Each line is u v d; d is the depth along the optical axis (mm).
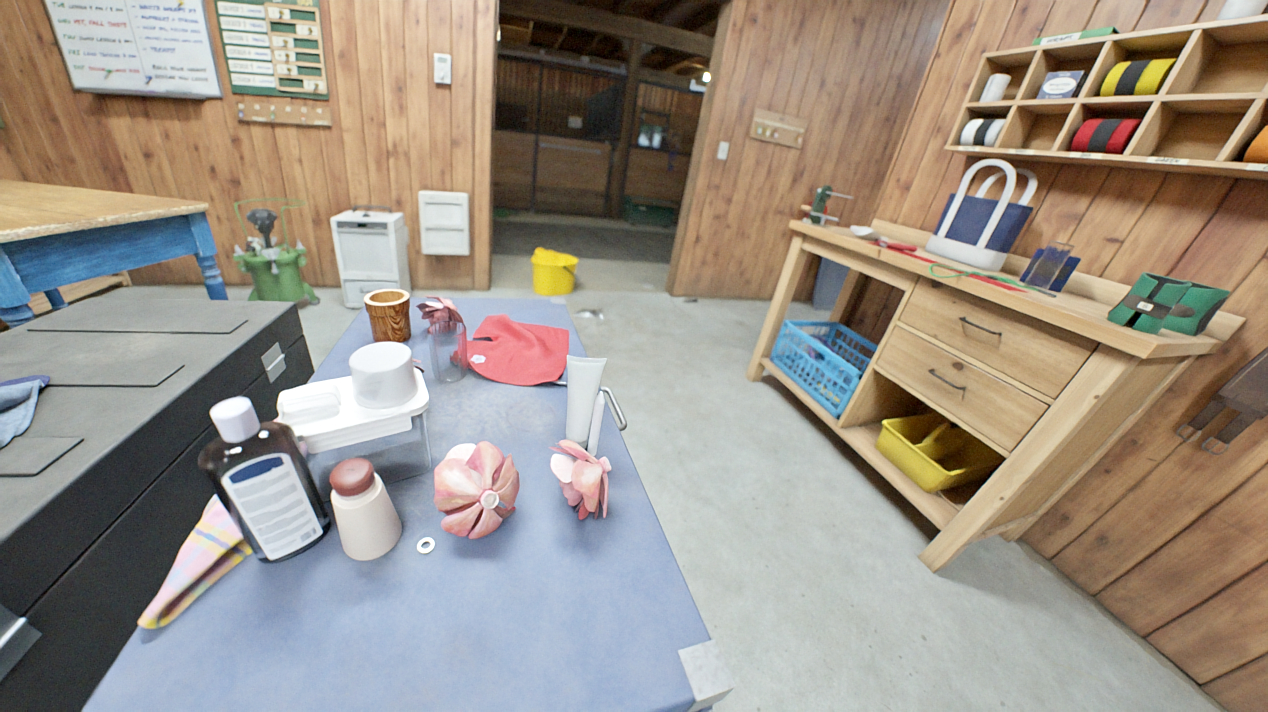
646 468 1317
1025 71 1112
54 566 349
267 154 1927
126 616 426
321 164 2024
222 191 1949
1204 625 735
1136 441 887
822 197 1525
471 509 372
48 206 903
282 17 1643
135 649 246
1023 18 1106
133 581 442
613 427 597
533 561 379
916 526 1174
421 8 1790
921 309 1095
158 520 490
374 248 2004
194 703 228
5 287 711
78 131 1629
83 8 1415
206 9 1558
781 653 800
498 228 4568
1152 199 859
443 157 2175
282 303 870
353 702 249
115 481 428
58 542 355
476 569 362
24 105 1513
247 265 1792
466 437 533
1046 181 1088
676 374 1936
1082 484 994
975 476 1146
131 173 1781
